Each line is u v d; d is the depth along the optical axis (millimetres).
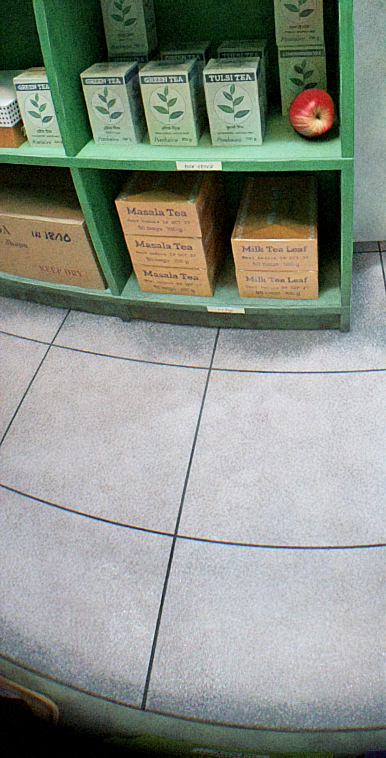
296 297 799
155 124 718
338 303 785
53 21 644
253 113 705
